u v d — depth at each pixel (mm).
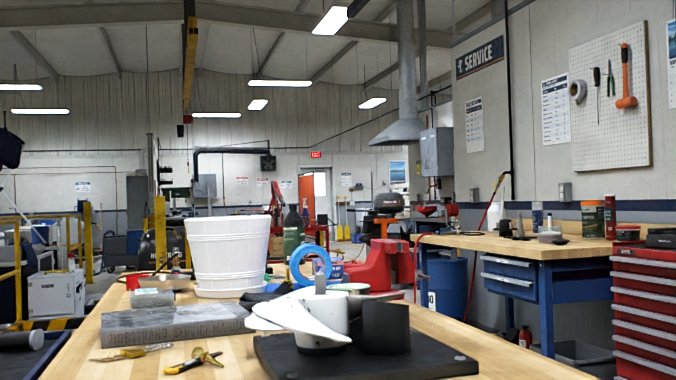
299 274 1815
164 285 1779
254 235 1690
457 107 5297
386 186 18083
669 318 2372
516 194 4424
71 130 15995
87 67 15187
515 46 4376
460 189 5290
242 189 17059
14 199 15652
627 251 2617
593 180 3605
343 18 7712
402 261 1621
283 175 17344
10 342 1217
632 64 3234
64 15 10222
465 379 864
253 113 17168
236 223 1658
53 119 15914
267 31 12935
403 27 9189
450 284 4835
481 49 4849
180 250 7479
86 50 13640
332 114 17724
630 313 2609
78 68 15199
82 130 16071
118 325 1174
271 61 15647
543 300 2841
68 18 10236
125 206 16302
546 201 4069
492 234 4003
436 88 17817
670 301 2363
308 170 17701
